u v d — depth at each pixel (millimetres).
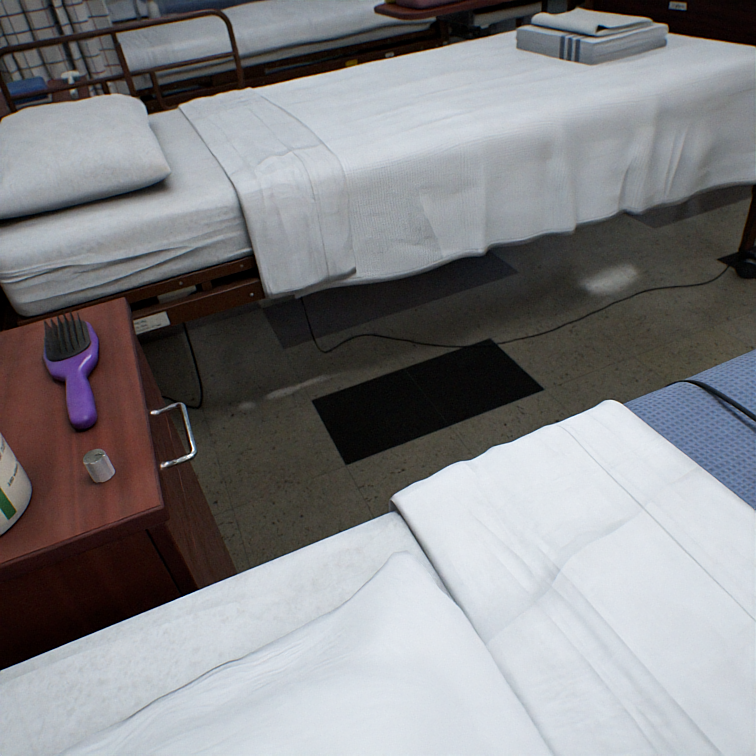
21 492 583
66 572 580
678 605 460
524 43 2023
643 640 434
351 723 333
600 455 585
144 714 436
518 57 1968
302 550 561
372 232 1501
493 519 544
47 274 1286
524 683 438
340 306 2290
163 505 578
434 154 1460
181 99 3119
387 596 451
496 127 1496
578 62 1831
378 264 1554
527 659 450
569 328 2020
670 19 2052
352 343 2095
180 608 524
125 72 1927
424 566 527
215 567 906
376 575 496
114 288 1354
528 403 1762
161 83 3060
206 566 801
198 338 2231
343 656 410
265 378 1998
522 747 361
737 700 400
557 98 1573
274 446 1744
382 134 1525
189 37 3136
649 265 2266
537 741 368
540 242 2498
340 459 1674
